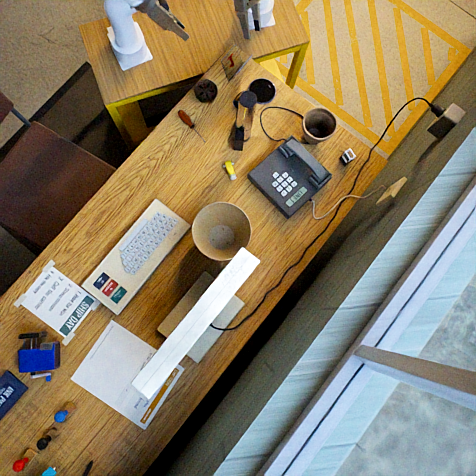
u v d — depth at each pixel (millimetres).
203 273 1293
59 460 1201
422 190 991
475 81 1453
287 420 857
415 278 875
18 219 1567
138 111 2019
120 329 1268
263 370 1131
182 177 1356
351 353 850
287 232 1338
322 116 1333
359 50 2287
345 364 841
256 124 1397
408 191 1126
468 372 487
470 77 1632
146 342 1265
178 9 1642
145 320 1276
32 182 1593
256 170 1322
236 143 1331
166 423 1228
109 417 1225
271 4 1576
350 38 2297
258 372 1172
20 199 1580
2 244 2040
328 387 832
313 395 867
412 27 2323
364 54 2284
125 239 1294
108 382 1241
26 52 2216
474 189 913
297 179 1322
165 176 1355
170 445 1705
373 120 2220
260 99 1404
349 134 1402
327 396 829
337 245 1570
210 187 1354
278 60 2260
